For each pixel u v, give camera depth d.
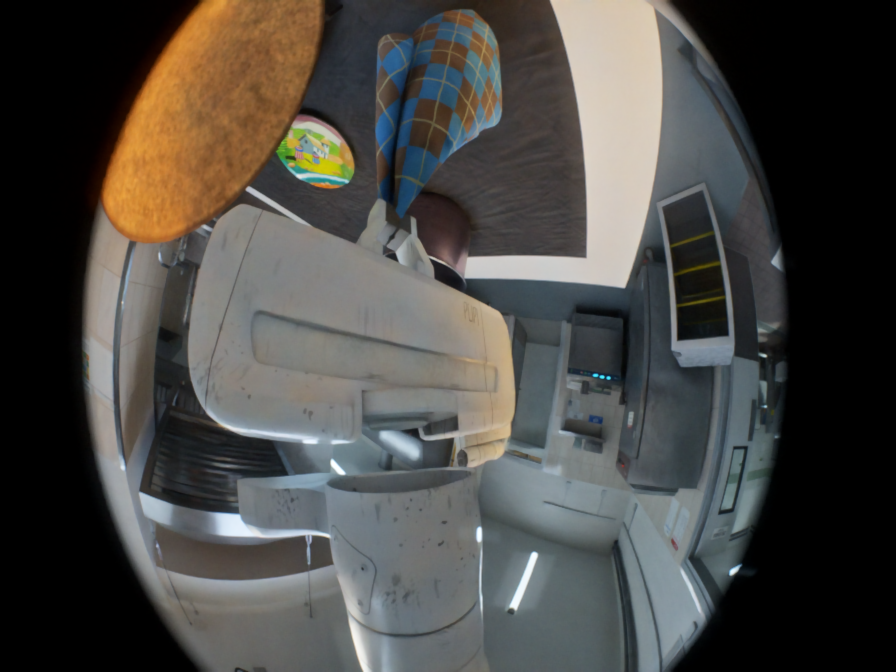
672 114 0.364
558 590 1.726
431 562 0.061
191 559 0.454
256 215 0.068
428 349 0.114
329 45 0.216
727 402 0.499
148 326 0.574
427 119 0.130
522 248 0.710
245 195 0.851
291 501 0.072
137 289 0.352
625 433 1.395
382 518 0.064
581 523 2.625
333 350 0.083
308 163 0.514
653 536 1.110
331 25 0.178
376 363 0.094
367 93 0.326
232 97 0.131
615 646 0.583
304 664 0.541
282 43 0.134
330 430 0.062
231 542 0.750
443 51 0.123
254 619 0.619
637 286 1.425
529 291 3.035
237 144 0.178
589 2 0.073
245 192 0.847
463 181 0.521
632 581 1.098
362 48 0.233
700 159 0.377
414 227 0.149
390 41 0.100
